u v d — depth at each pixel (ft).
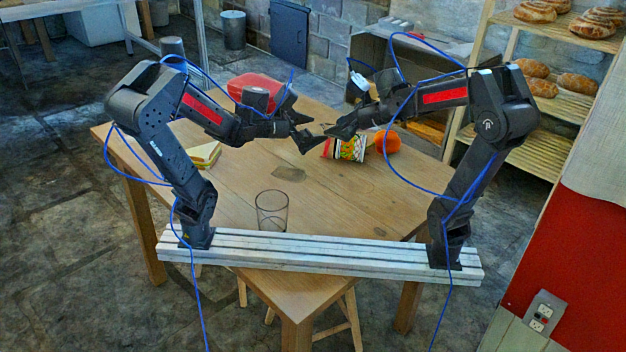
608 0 6.630
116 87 2.278
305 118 3.578
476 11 8.167
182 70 4.540
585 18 5.773
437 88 2.612
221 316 5.615
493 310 5.875
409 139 8.689
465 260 3.088
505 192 8.049
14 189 7.495
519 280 4.236
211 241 3.110
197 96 2.534
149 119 2.208
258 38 13.213
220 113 2.746
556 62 7.539
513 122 2.179
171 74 2.253
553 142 7.676
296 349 3.262
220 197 3.745
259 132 3.179
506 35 7.933
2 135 8.864
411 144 8.703
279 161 4.231
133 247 6.522
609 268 3.545
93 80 11.177
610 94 2.784
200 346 5.255
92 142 8.817
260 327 5.512
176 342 5.283
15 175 7.813
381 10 9.607
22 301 5.674
